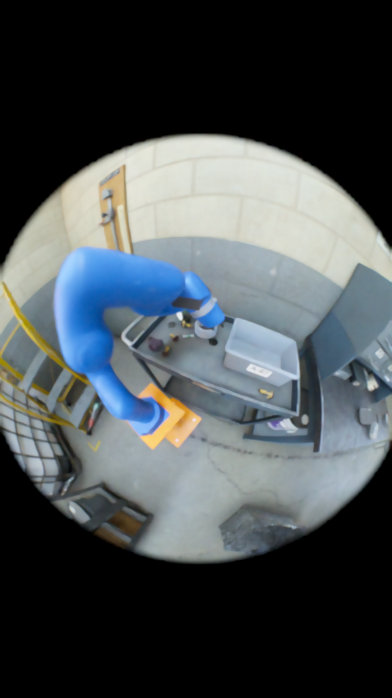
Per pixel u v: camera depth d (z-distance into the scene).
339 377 0.345
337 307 0.301
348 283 0.212
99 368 0.130
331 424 0.228
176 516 0.382
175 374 0.440
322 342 0.396
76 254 0.053
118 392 0.235
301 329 0.527
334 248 0.172
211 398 1.002
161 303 0.188
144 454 0.781
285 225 0.226
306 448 0.740
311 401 0.377
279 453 0.776
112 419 0.936
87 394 0.832
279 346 0.485
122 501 0.369
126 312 1.052
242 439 0.912
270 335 0.468
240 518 0.310
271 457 0.764
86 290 0.074
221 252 0.422
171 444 0.874
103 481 0.480
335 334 0.311
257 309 0.573
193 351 0.524
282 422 0.633
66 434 0.656
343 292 0.253
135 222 0.365
